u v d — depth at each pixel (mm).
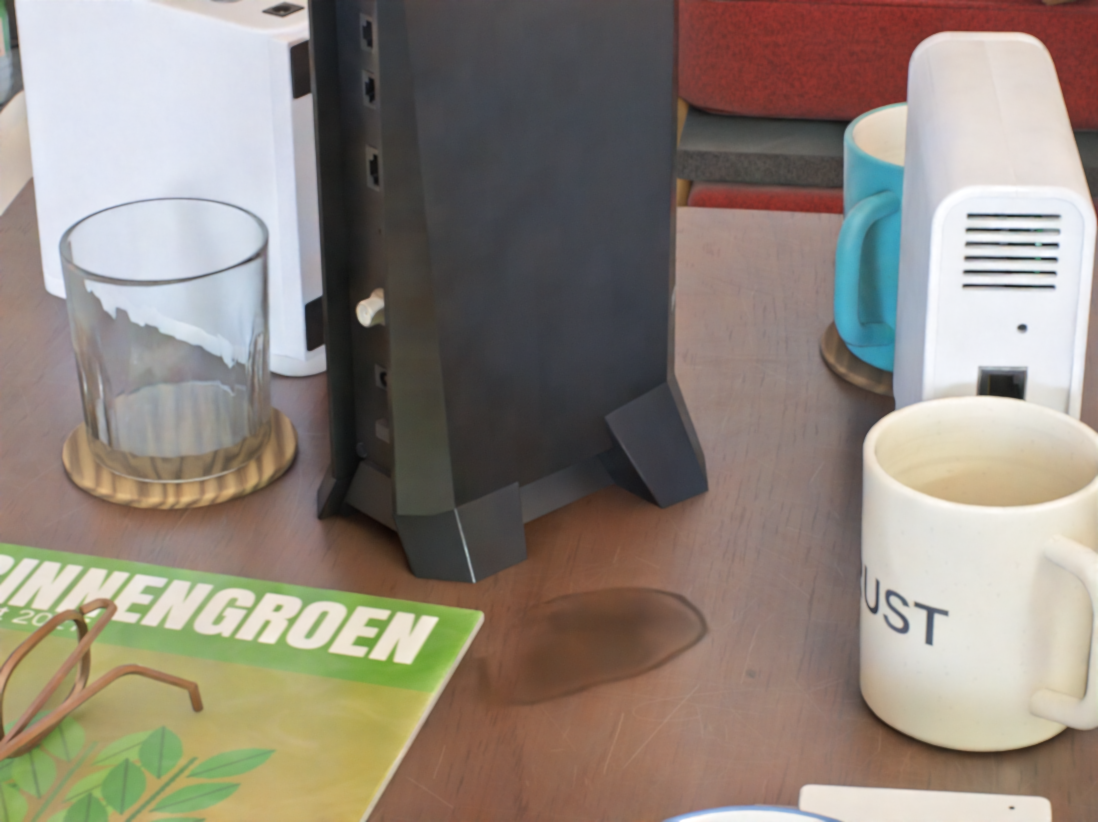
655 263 1082
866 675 966
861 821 896
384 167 987
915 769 941
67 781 932
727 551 1071
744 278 1292
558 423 1073
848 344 1206
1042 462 971
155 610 1028
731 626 1023
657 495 1099
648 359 1096
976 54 1070
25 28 1224
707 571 1058
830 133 1824
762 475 1124
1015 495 982
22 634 1014
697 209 1364
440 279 1009
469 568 1051
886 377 1190
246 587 1042
